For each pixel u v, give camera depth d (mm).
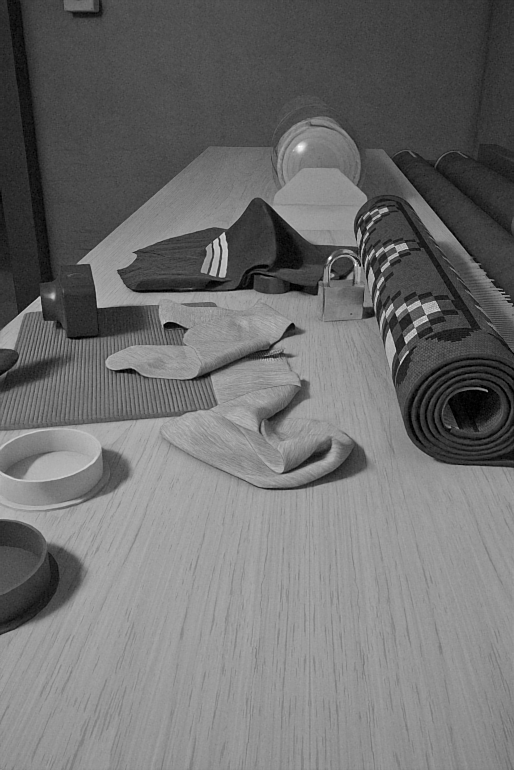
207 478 484
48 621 360
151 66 2639
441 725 306
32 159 2750
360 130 2681
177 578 391
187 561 404
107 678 327
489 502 460
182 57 2619
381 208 932
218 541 421
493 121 2414
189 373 626
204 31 2577
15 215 2786
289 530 431
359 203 1215
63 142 2778
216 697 318
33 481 442
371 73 2596
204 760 290
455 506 455
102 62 2646
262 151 2182
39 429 546
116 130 2744
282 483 468
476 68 2565
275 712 311
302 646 346
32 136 2742
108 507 452
